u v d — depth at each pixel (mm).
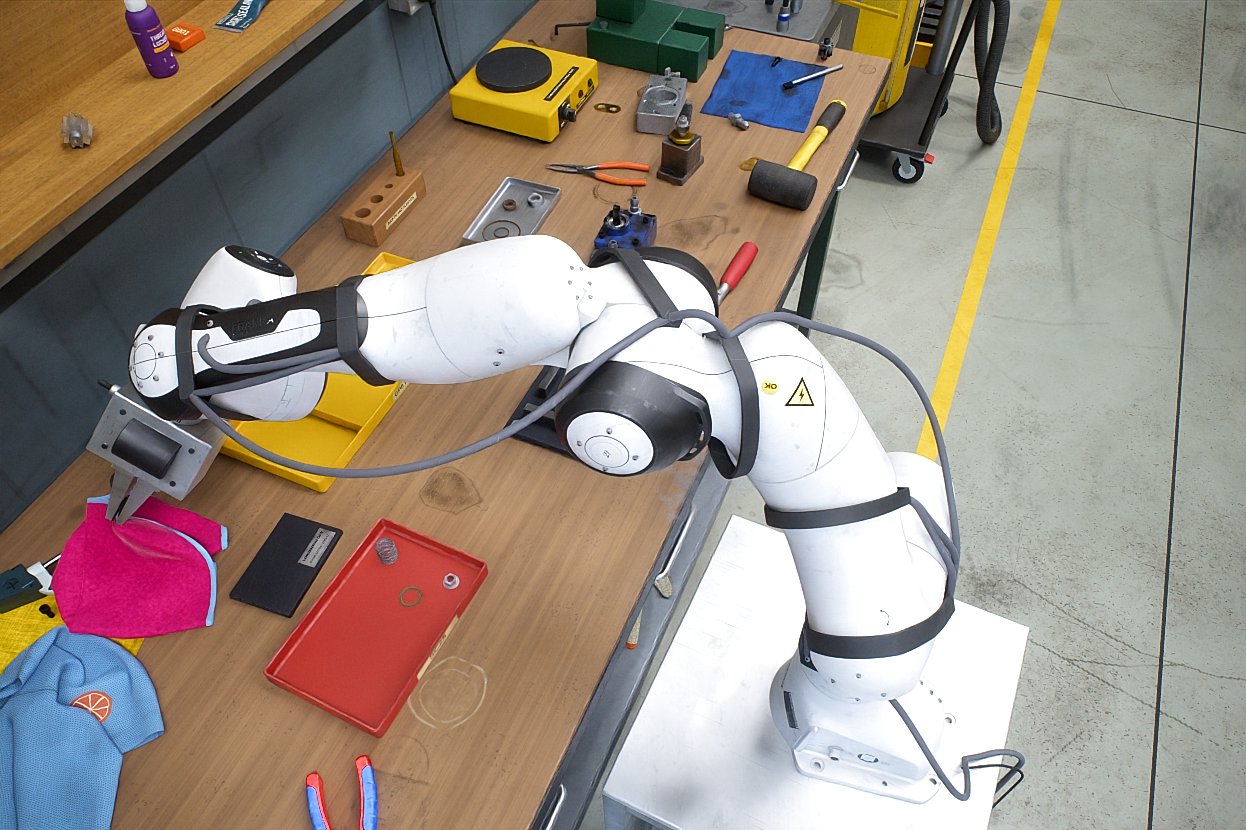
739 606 1209
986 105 2890
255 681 982
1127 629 1977
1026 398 2395
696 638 1181
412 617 1024
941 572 827
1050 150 3089
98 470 1164
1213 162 3035
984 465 2259
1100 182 2974
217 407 800
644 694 1897
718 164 1561
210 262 892
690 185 1525
